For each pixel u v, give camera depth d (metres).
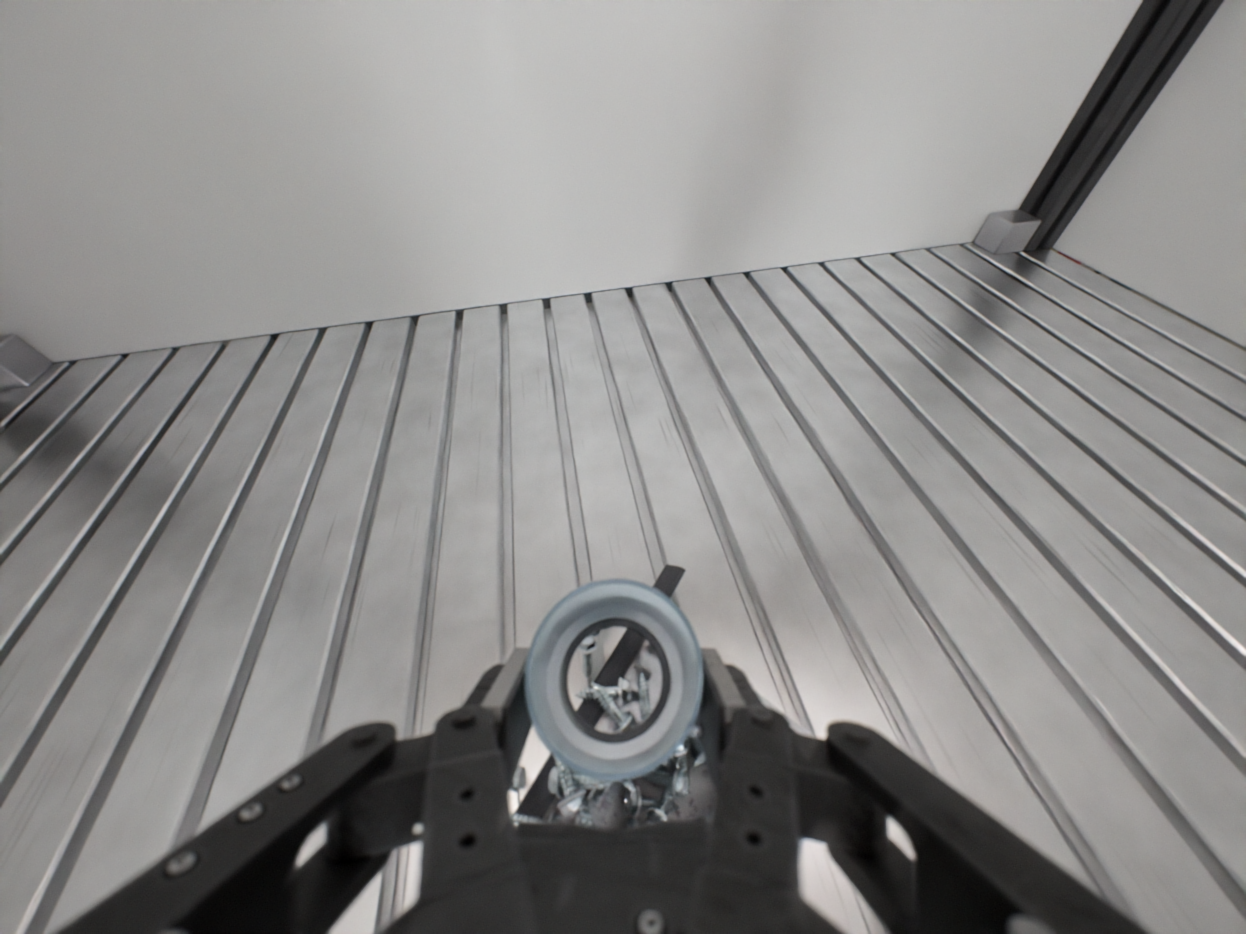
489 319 0.462
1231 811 0.187
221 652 0.243
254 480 0.336
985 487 0.308
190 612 0.267
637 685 0.190
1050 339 0.409
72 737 0.218
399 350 0.429
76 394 0.399
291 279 0.420
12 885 0.183
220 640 0.248
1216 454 0.314
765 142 0.415
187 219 0.370
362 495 0.313
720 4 0.338
